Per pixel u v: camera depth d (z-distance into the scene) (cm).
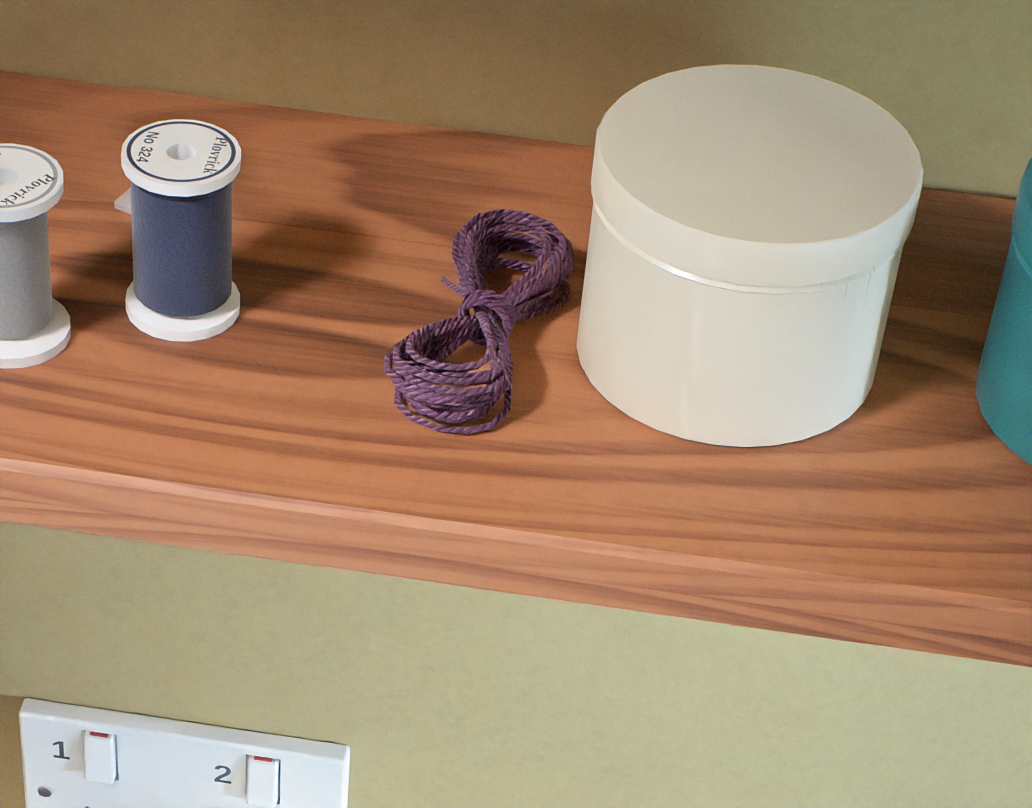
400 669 89.7
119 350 66.6
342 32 73.0
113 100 74.5
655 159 62.7
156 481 63.2
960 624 62.0
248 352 66.8
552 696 89.4
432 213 71.3
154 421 64.7
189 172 64.1
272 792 93.2
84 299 68.0
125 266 69.1
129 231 70.2
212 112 74.3
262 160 72.7
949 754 88.3
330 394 65.7
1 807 98.1
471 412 64.3
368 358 66.8
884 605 61.9
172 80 75.0
